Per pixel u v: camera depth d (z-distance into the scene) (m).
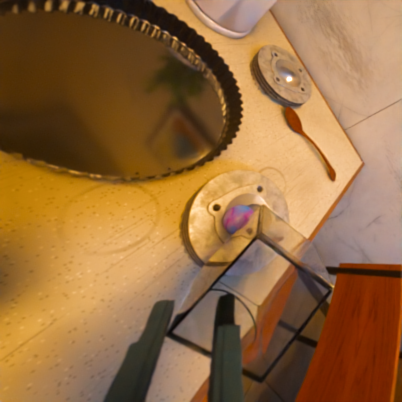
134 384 0.106
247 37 0.480
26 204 0.199
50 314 0.189
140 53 0.310
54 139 0.223
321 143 0.547
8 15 0.229
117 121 0.265
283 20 0.595
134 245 0.241
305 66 0.612
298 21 0.580
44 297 0.190
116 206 0.241
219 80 0.385
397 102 0.570
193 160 0.313
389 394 0.378
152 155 0.280
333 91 0.627
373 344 0.450
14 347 0.173
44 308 0.188
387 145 0.634
